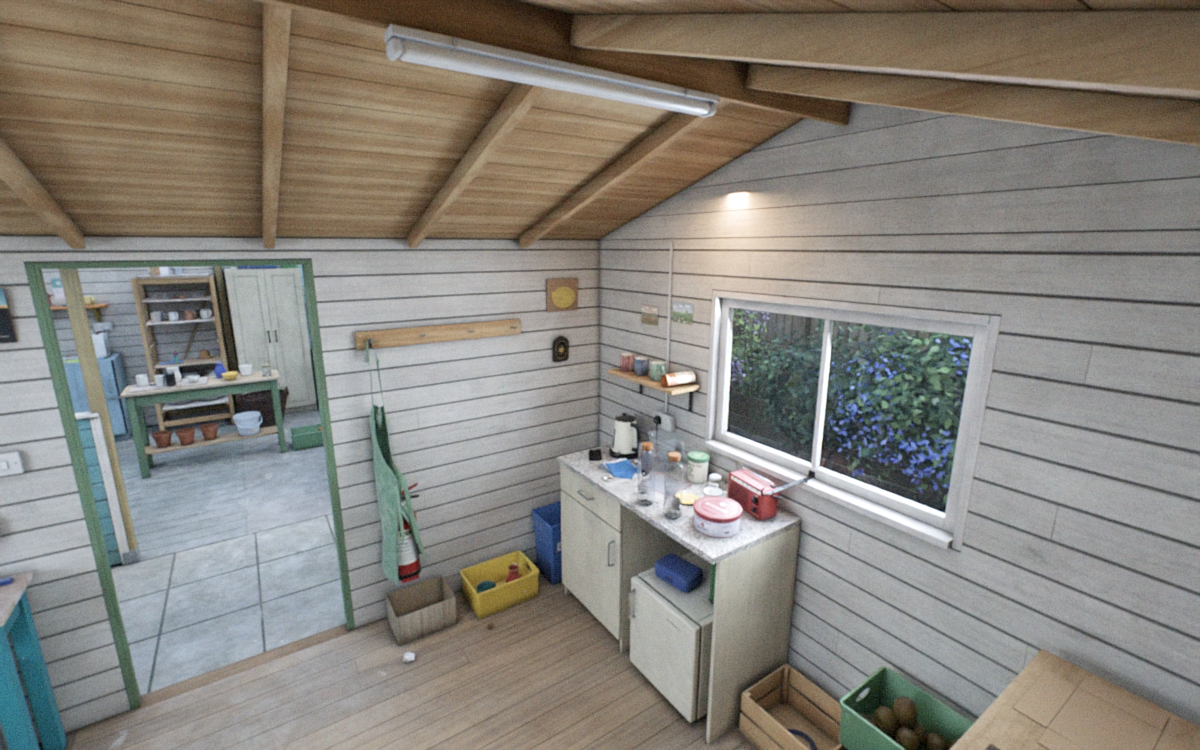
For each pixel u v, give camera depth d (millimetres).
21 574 2082
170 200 1871
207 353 6236
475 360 3013
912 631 1966
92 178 1643
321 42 1229
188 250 2214
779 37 807
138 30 1106
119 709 2380
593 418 3561
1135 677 1459
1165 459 1357
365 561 2878
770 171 2227
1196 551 1332
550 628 2923
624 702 2449
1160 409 1353
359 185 2003
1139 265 1353
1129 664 1466
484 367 3052
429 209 2307
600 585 2797
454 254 2834
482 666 2659
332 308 2555
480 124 1709
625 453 2946
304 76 1336
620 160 2148
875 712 1861
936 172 1710
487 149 1754
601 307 3403
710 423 2716
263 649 2778
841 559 2177
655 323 2969
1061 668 1489
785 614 2386
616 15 1115
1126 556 1443
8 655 1892
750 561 2157
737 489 2401
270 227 2101
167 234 2155
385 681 2567
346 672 2621
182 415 6365
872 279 1926
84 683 2291
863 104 1875
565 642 2820
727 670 2212
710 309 2611
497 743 2247
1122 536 1445
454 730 2307
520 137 1840
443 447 3005
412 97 1502
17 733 1925
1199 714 1364
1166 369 1336
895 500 1997
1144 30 494
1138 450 1397
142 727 2322
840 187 1983
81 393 5453
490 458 3185
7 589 1990
